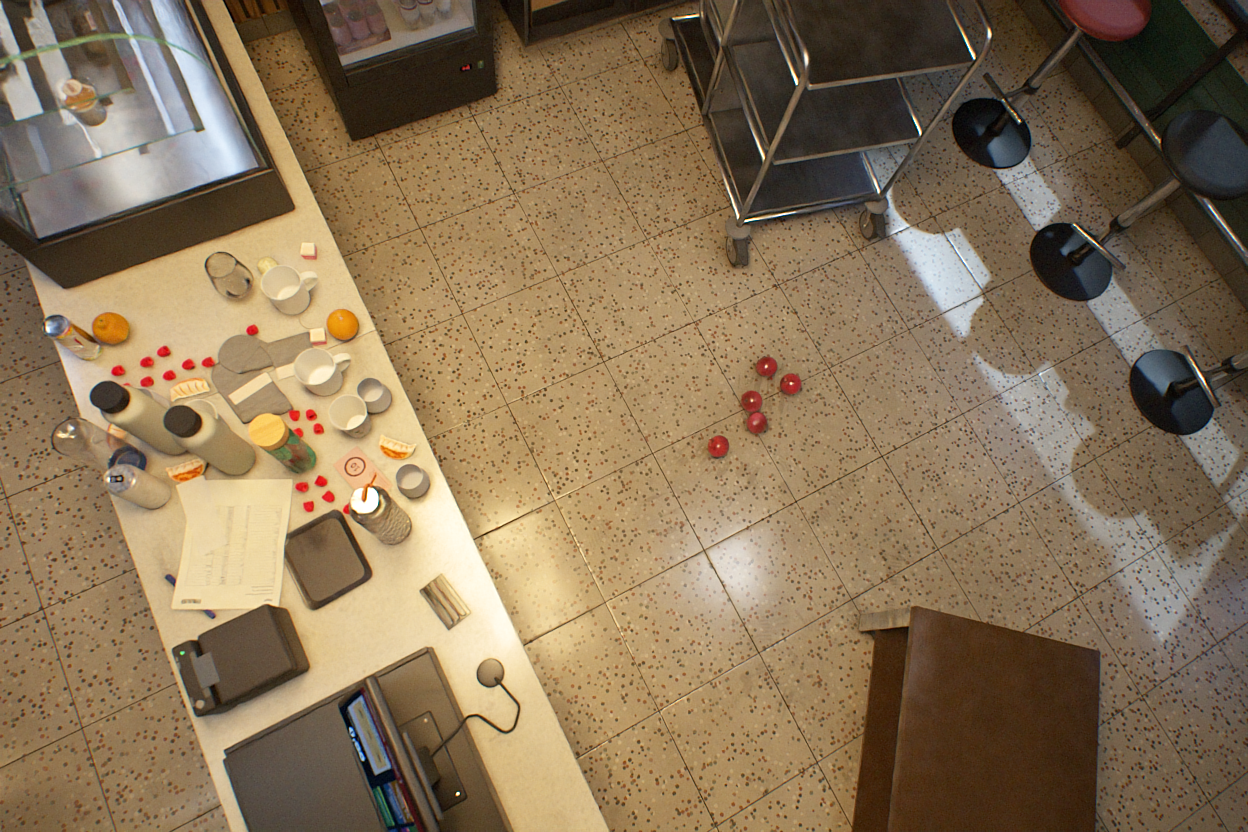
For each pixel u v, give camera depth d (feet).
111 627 7.930
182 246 5.895
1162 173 11.234
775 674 8.646
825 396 9.741
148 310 5.788
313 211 6.198
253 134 5.712
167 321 5.782
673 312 9.814
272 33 10.227
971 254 10.664
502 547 8.674
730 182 9.681
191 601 5.196
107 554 8.129
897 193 10.808
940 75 11.548
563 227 9.973
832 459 9.500
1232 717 9.181
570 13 10.536
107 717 7.688
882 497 9.437
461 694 5.279
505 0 10.343
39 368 8.610
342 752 4.789
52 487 8.255
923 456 9.669
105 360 5.638
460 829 4.748
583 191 10.170
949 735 7.261
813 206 9.715
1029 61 11.860
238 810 4.910
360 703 4.173
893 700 8.202
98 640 7.880
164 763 7.634
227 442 5.035
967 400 9.983
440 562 5.519
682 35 10.300
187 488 5.441
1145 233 11.163
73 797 7.453
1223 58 9.868
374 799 4.701
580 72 10.726
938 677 7.409
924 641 7.495
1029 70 11.806
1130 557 9.623
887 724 8.120
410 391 9.070
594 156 10.352
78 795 7.463
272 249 6.058
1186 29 10.148
